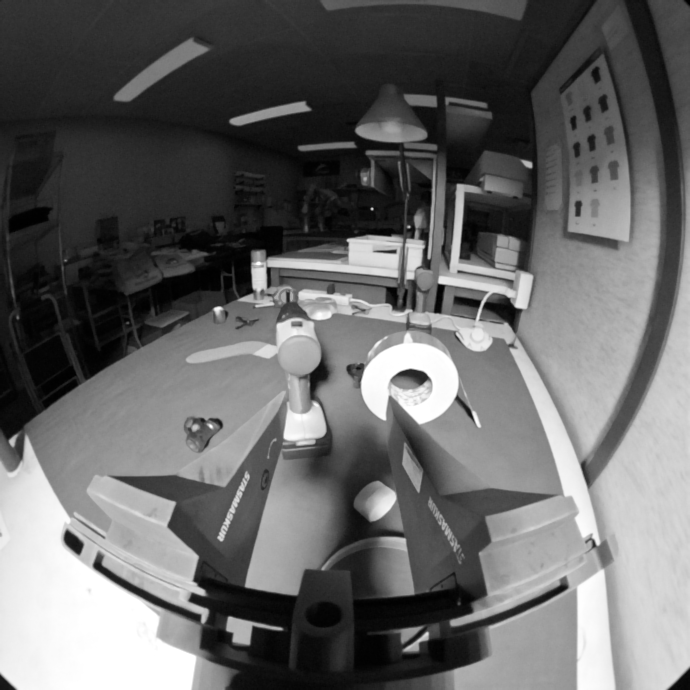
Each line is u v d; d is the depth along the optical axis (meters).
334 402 0.534
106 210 2.084
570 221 0.475
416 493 0.075
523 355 0.737
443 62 1.381
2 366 0.980
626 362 0.274
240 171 4.049
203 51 1.036
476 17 0.628
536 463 0.360
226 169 3.843
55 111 0.732
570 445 0.381
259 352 0.705
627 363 0.271
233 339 0.779
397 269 1.108
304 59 1.535
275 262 1.244
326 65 1.669
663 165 0.110
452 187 2.830
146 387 0.525
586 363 0.413
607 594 0.093
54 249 1.548
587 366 0.407
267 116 2.866
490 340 0.761
